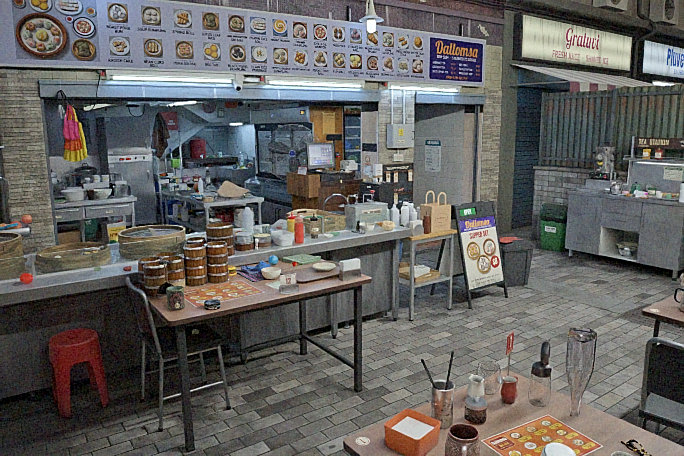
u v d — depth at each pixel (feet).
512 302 16.466
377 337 13.888
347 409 10.343
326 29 18.943
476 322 14.828
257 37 17.484
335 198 22.021
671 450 4.830
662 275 19.072
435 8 22.234
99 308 11.032
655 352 6.840
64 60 14.321
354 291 10.627
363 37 19.915
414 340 13.664
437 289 17.883
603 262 21.020
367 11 20.119
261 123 28.915
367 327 14.585
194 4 16.114
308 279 10.439
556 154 24.260
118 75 15.622
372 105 21.699
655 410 7.188
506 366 12.070
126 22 15.087
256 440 9.309
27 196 14.661
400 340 13.659
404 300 16.797
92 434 9.464
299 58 18.503
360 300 10.638
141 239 11.070
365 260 14.266
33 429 9.604
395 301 14.841
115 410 10.326
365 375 11.764
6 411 10.220
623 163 21.562
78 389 11.150
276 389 11.159
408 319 15.141
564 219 22.410
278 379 11.625
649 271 19.595
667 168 19.643
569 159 23.610
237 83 17.342
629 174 20.852
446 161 27.410
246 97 17.922
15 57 13.632
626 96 21.198
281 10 18.311
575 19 28.122
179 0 16.279
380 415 10.091
